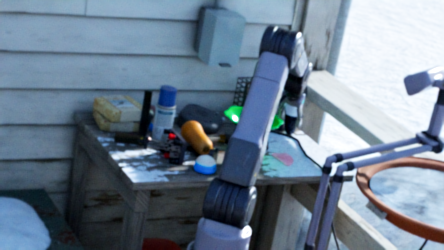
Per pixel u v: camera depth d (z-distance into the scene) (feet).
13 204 9.096
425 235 7.329
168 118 9.394
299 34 7.562
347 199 11.967
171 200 10.792
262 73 7.500
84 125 9.557
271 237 11.194
